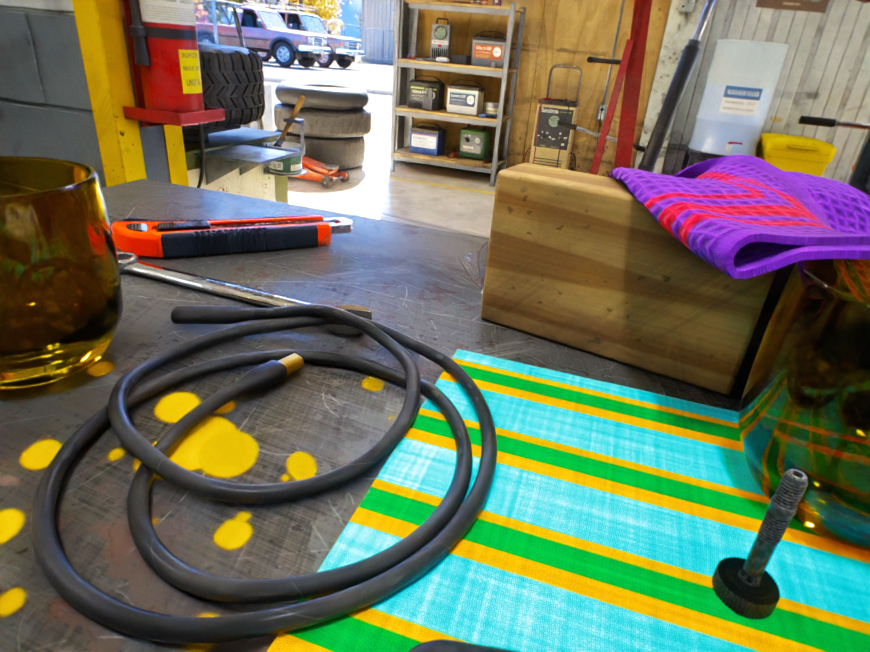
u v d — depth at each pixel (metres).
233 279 0.359
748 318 0.259
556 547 0.179
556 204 0.286
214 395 0.230
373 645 0.145
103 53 1.211
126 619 0.144
